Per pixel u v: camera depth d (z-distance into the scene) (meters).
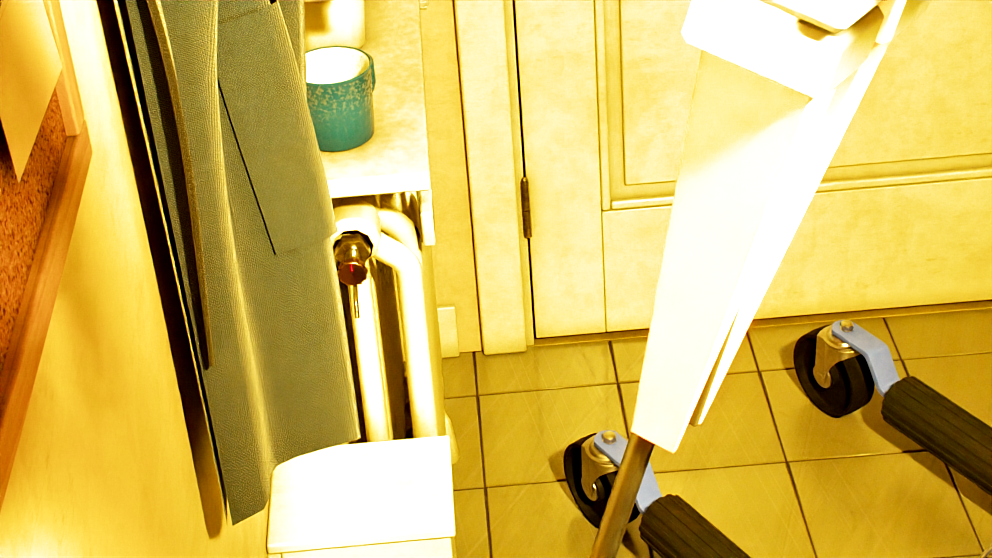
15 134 0.836
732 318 0.384
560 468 2.505
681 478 2.473
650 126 2.570
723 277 0.371
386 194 1.889
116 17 1.208
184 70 1.158
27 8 0.886
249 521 1.654
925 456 2.481
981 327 2.716
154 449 1.208
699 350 0.384
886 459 2.480
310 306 1.338
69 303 0.992
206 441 1.436
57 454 0.936
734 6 0.323
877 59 0.380
